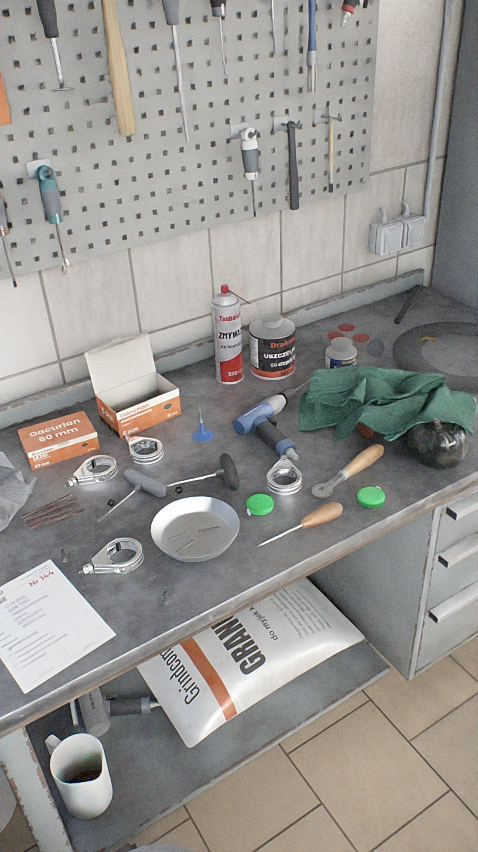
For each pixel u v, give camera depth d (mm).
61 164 1315
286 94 1528
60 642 1028
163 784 1507
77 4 1203
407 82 1689
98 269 1479
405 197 1861
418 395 1431
